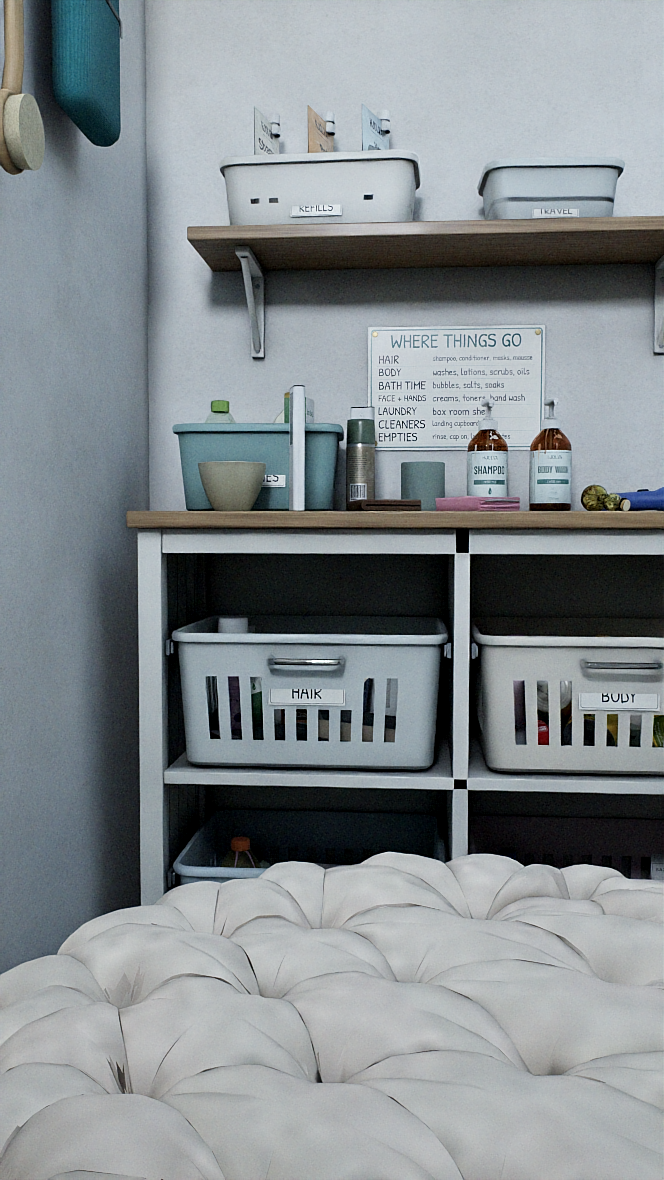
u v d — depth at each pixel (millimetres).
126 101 1704
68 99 1288
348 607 1811
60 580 1404
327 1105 713
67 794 1438
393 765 1509
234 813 1840
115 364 1651
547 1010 858
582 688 1473
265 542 1492
